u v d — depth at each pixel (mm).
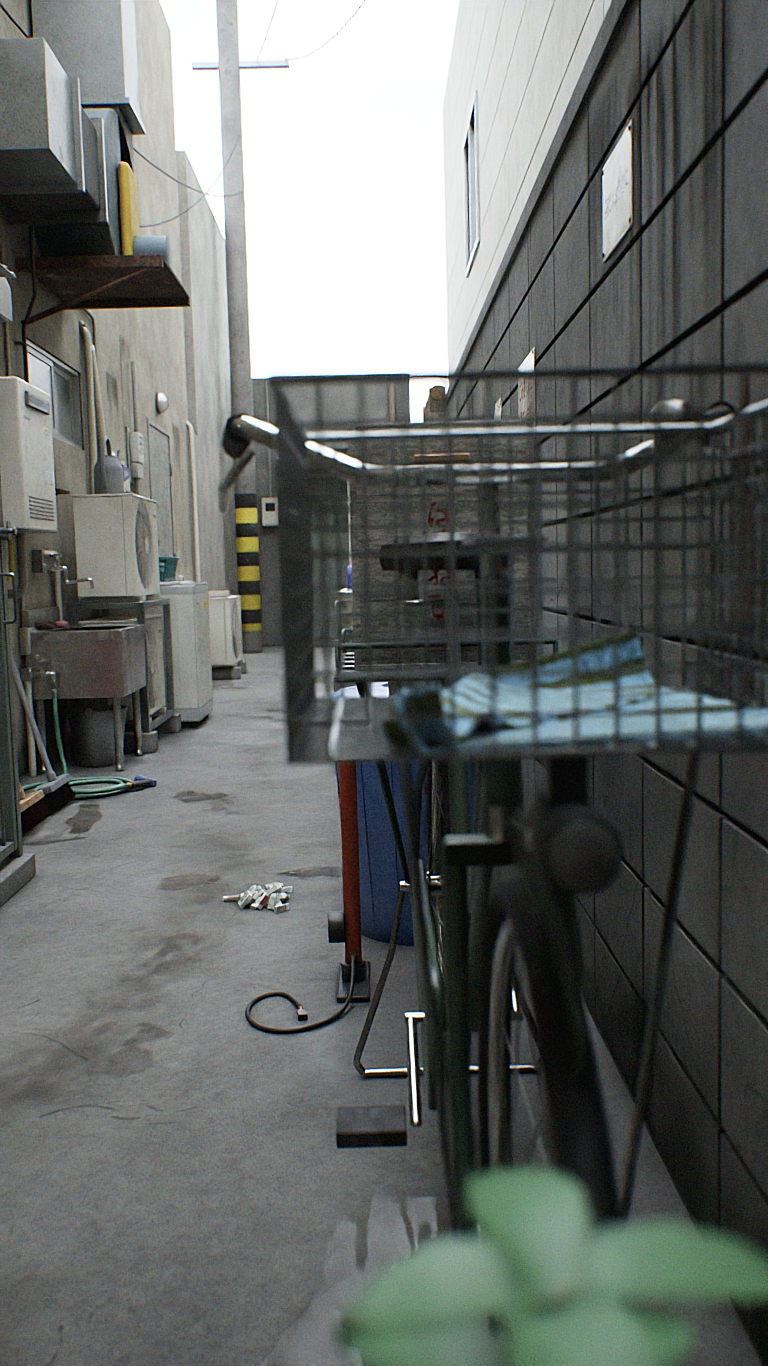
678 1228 315
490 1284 299
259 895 3085
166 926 2936
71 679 5207
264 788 4769
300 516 819
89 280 5632
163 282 5709
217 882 3341
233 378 12428
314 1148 1789
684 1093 1583
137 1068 2096
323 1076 2042
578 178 2172
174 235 9728
